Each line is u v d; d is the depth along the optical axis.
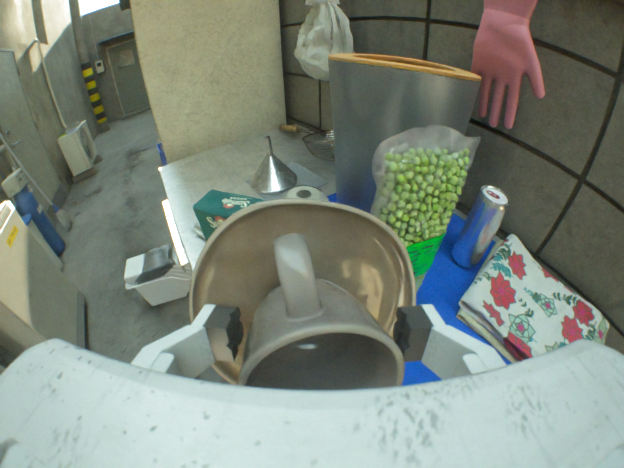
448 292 0.366
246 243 0.126
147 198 2.087
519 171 0.382
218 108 0.831
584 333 0.242
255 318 0.101
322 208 0.125
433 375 0.272
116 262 1.493
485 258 0.413
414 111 0.278
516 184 0.398
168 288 1.203
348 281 0.140
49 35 1.838
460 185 0.229
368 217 0.125
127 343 1.059
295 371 0.122
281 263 0.075
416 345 0.083
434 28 0.383
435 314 0.087
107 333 1.087
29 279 0.704
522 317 0.294
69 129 2.330
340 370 0.119
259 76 0.842
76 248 1.606
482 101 0.345
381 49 0.522
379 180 0.211
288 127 0.850
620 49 0.107
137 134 3.777
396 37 0.469
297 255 0.076
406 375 0.277
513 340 0.253
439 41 0.392
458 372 0.063
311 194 0.433
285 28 0.771
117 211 1.965
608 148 0.203
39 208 1.305
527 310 0.299
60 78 2.440
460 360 0.068
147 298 1.186
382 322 0.150
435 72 0.237
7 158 1.112
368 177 0.379
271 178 0.573
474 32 0.321
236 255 0.127
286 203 0.118
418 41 0.431
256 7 0.662
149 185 2.271
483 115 0.361
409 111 0.280
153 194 2.132
